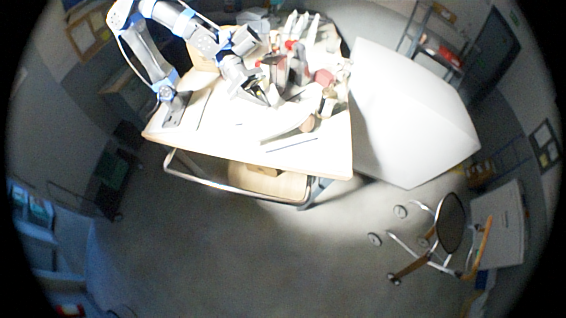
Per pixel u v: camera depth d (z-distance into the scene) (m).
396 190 1.304
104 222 0.927
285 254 1.037
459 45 0.838
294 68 0.527
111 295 0.531
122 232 0.936
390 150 0.906
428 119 0.596
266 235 1.104
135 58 1.140
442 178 1.369
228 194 1.246
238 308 0.793
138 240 0.940
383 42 1.294
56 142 0.437
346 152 0.446
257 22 0.782
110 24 0.142
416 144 0.759
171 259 0.922
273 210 1.203
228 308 0.783
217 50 0.313
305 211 1.208
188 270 0.902
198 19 0.256
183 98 0.501
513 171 0.608
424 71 0.778
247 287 0.891
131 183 1.199
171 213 1.117
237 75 0.343
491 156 1.007
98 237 0.819
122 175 1.032
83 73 0.619
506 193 0.553
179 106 0.461
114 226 0.941
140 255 0.874
